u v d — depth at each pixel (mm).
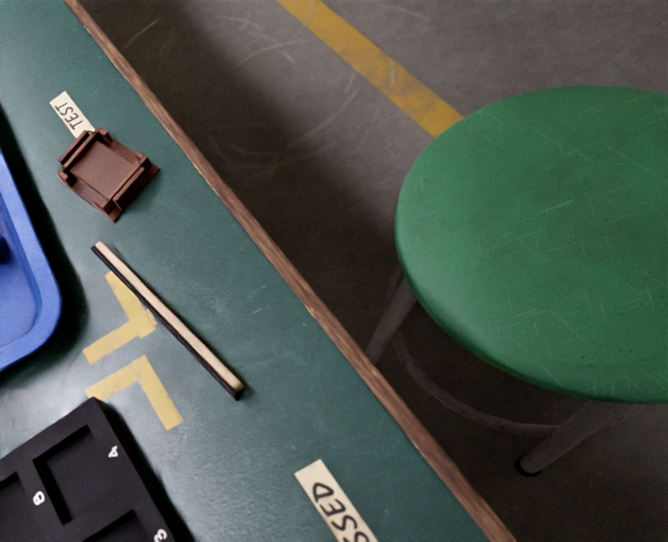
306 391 353
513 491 868
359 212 1109
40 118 520
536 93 603
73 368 417
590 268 528
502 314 540
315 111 1223
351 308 1051
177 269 415
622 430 847
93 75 515
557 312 525
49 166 495
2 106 544
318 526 325
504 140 596
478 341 540
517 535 848
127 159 465
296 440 345
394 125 1146
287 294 379
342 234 1106
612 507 821
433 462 316
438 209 595
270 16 1357
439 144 620
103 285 433
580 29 1079
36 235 439
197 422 371
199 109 1336
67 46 541
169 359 393
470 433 915
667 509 799
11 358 407
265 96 1282
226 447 359
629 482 823
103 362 410
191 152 447
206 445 363
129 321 414
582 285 525
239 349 378
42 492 371
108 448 365
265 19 1359
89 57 525
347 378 347
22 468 382
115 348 411
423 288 575
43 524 363
